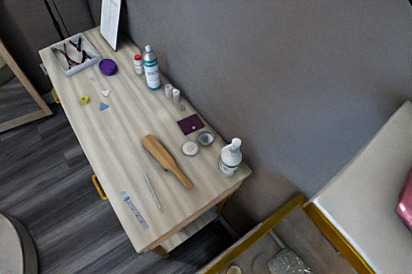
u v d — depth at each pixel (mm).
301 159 544
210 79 718
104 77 1035
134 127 884
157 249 930
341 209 199
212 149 829
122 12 1088
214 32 580
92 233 1456
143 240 665
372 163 223
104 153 823
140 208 716
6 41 1463
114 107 938
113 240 1435
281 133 560
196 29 641
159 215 704
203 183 759
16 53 1570
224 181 763
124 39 1192
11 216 1467
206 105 834
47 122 1945
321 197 205
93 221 1498
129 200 729
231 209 1206
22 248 1237
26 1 1365
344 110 380
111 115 916
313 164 516
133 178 770
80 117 912
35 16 1473
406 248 175
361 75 323
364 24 281
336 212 197
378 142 237
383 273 166
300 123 489
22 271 1155
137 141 849
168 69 967
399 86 280
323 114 424
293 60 421
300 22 367
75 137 1859
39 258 1360
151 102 952
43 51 1159
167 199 731
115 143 845
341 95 371
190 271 1339
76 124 893
